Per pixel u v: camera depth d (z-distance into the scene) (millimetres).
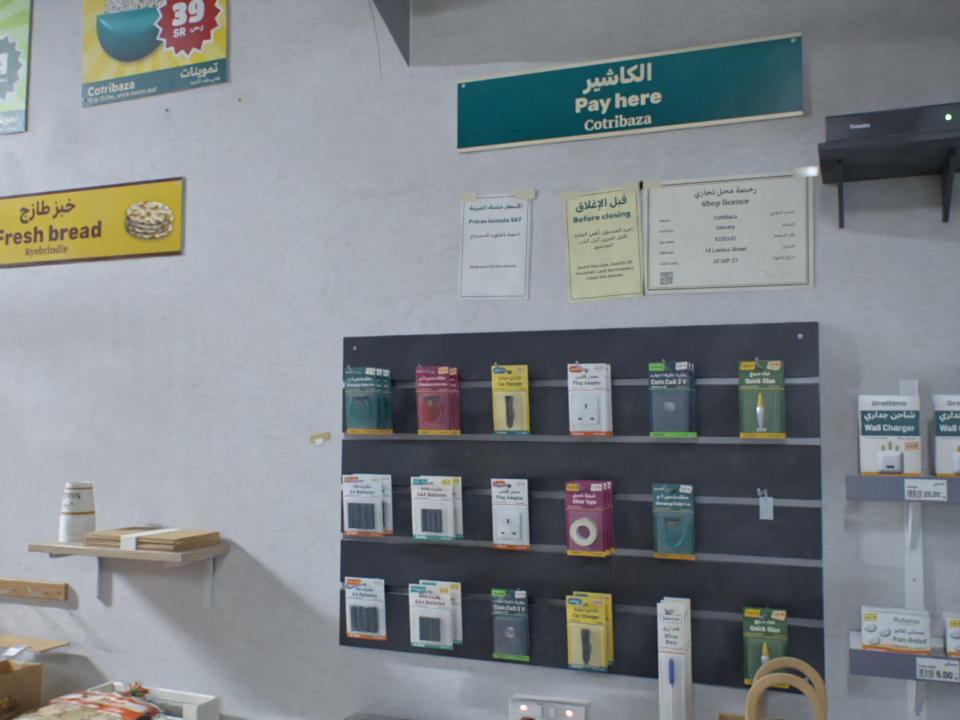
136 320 2174
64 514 2070
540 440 1791
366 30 1993
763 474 1629
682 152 1730
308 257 2013
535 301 1818
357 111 1990
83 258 2238
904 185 1589
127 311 2185
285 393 2014
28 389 2282
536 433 1785
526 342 1803
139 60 2210
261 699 1991
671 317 1720
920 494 1396
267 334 2040
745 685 1620
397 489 1895
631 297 1749
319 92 2027
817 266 1632
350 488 1842
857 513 1585
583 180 1797
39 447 2259
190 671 2061
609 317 1763
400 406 1894
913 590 1543
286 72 2061
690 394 1629
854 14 1634
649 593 1689
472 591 1814
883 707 1554
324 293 1993
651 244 1740
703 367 1678
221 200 2105
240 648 2018
